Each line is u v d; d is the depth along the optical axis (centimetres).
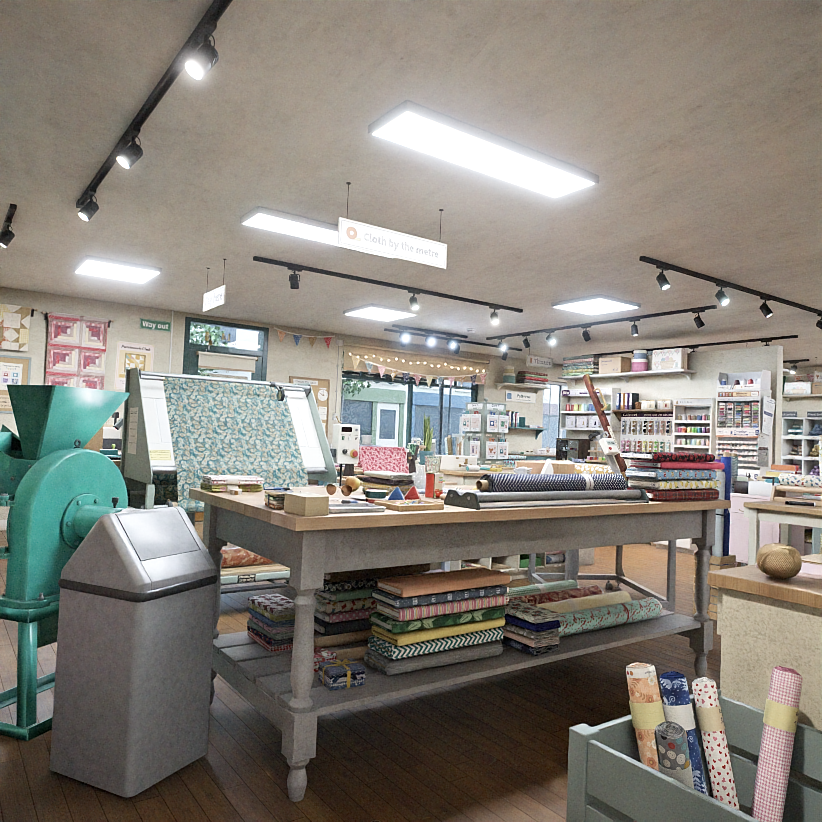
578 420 904.0
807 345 857.1
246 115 292.8
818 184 342.3
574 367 897.1
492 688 307.6
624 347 940.7
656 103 268.1
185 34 234.3
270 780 218.6
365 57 244.0
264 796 208.9
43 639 269.6
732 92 257.5
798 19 212.5
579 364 891.3
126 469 431.0
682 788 104.0
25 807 197.7
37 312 710.7
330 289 640.3
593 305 645.7
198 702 227.4
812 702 132.9
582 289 597.2
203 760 230.0
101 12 223.7
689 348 893.7
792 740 127.1
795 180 338.4
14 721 253.8
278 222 428.9
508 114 282.2
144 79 265.9
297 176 360.3
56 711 216.6
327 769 227.3
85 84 271.7
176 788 211.5
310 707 208.6
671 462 315.5
